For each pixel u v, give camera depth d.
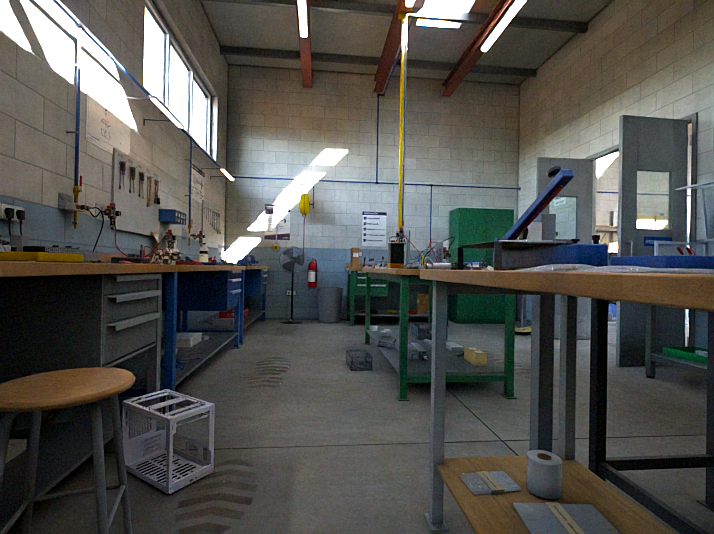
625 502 1.118
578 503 1.109
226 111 6.284
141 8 3.272
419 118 6.659
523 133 6.692
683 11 3.766
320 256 6.477
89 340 1.497
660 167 3.627
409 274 2.557
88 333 1.497
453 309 6.436
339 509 1.399
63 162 2.314
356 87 6.548
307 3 4.404
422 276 1.346
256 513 1.368
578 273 0.541
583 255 0.889
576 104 5.318
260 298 6.373
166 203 3.886
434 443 1.318
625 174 3.577
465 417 2.294
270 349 4.075
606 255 0.895
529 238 1.446
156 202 3.604
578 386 2.957
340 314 6.212
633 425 2.220
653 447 1.944
